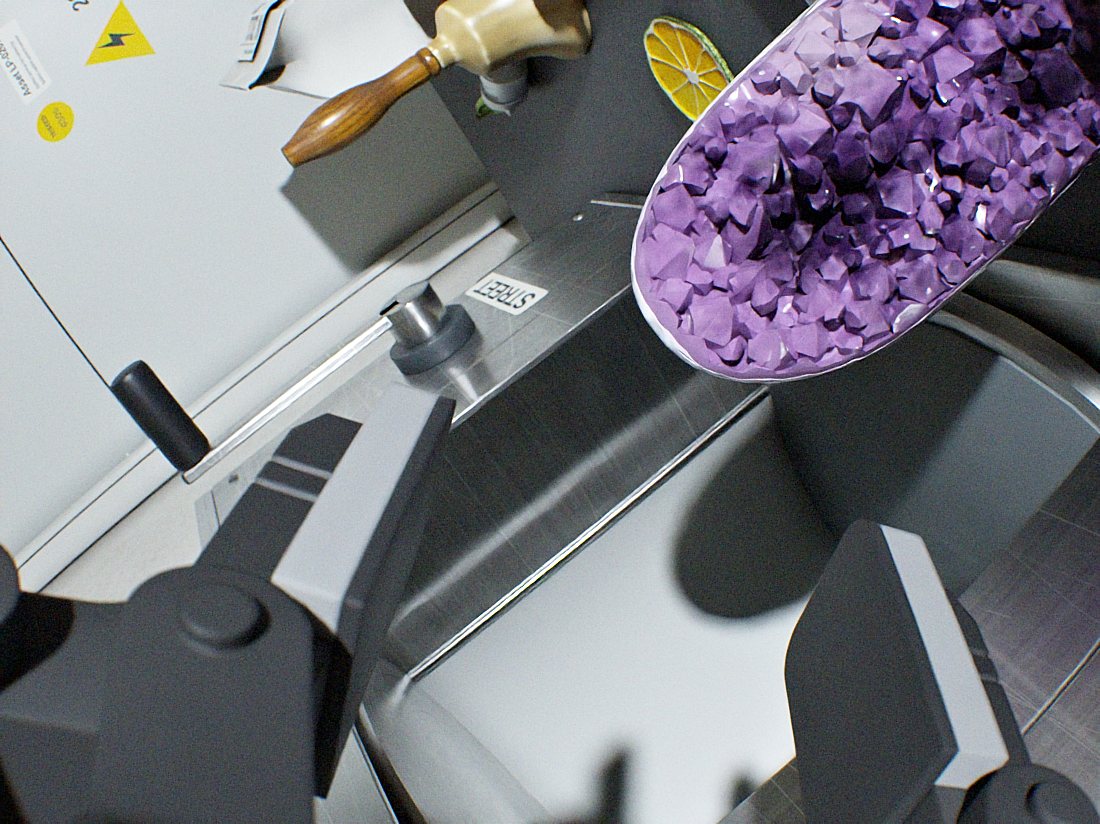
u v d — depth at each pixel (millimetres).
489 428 470
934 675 72
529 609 484
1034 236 289
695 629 544
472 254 909
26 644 52
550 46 458
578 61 487
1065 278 269
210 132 814
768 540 553
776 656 555
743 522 543
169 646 50
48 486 826
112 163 781
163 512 792
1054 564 189
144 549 744
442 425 86
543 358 430
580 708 527
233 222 846
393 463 78
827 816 78
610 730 533
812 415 470
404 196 910
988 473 356
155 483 848
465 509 476
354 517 70
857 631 87
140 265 818
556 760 525
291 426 530
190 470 456
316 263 890
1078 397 277
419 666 457
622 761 534
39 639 53
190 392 868
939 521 423
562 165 612
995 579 196
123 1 740
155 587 54
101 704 50
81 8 723
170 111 792
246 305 872
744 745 541
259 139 835
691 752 539
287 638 55
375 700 332
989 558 401
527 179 689
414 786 278
